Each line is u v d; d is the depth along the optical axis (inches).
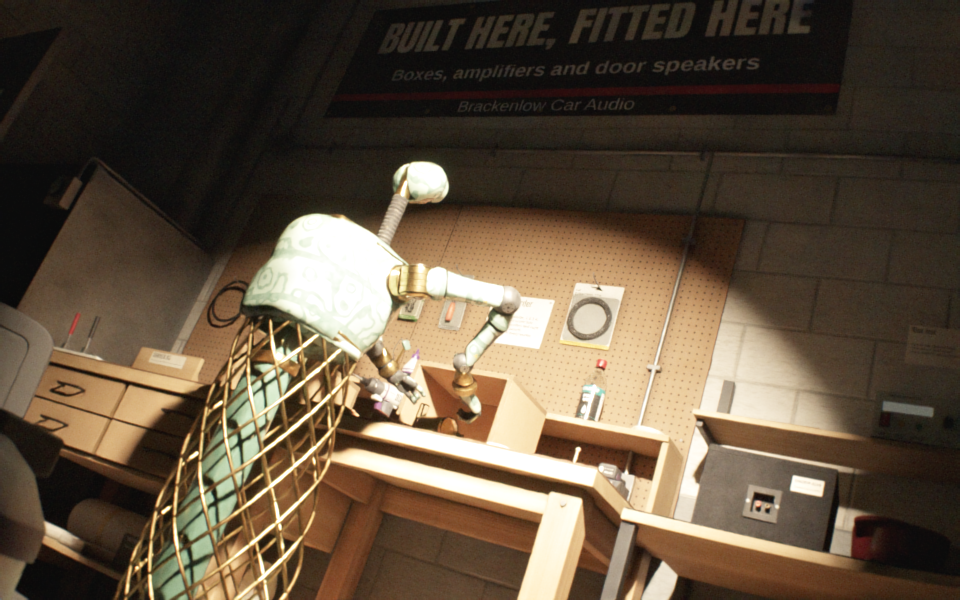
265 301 77.44
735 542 74.37
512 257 131.79
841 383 102.87
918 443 85.53
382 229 88.68
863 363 102.92
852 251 110.57
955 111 113.85
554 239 130.18
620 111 138.42
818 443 92.20
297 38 183.03
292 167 166.01
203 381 145.89
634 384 112.95
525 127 145.66
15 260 171.21
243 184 167.18
